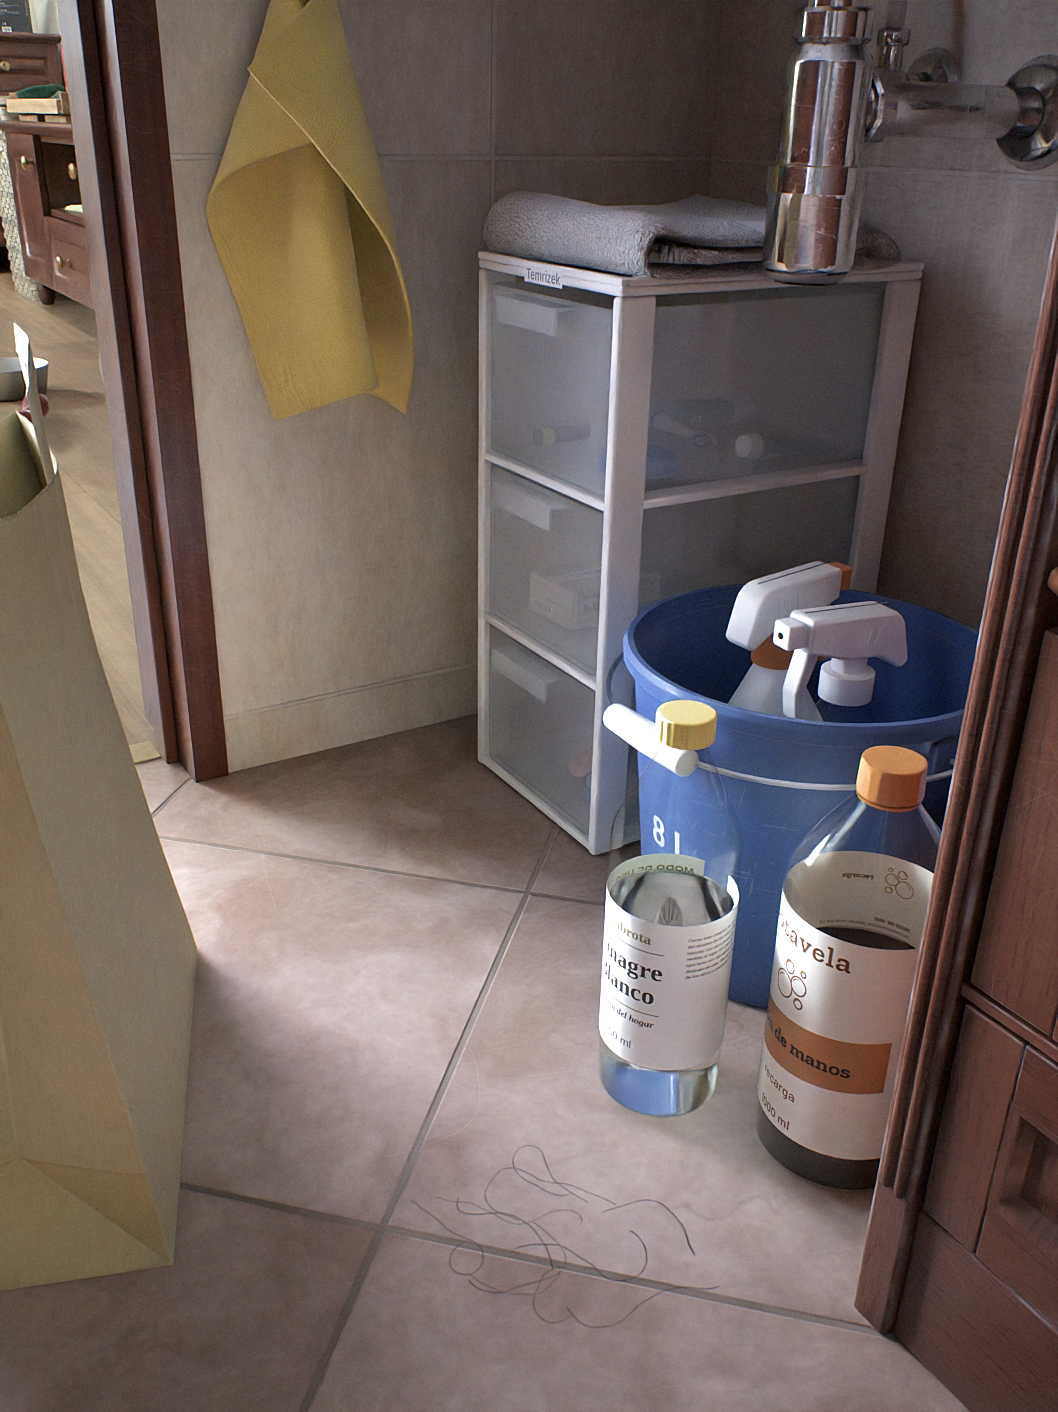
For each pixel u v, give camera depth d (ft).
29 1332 1.980
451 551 3.786
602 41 3.422
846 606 2.571
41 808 1.742
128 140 2.888
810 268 2.539
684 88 3.609
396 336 3.285
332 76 2.848
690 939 2.238
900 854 2.544
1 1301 2.030
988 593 1.515
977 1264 1.804
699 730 2.140
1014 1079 1.661
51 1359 1.938
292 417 3.362
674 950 2.247
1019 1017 1.642
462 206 3.389
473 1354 1.960
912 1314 1.952
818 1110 2.199
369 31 3.090
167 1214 2.121
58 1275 2.066
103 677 2.383
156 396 3.139
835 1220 2.215
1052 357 1.373
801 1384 1.925
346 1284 2.073
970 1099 1.737
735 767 2.470
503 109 3.347
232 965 2.842
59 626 1.802
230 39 2.932
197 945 2.907
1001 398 3.053
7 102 11.459
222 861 3.235
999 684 1.519
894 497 3.410
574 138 3.487
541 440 3.279
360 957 2.878
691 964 2.263
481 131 3.338
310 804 3.512
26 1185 2.070
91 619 4.751
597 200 3.597
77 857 1.845
